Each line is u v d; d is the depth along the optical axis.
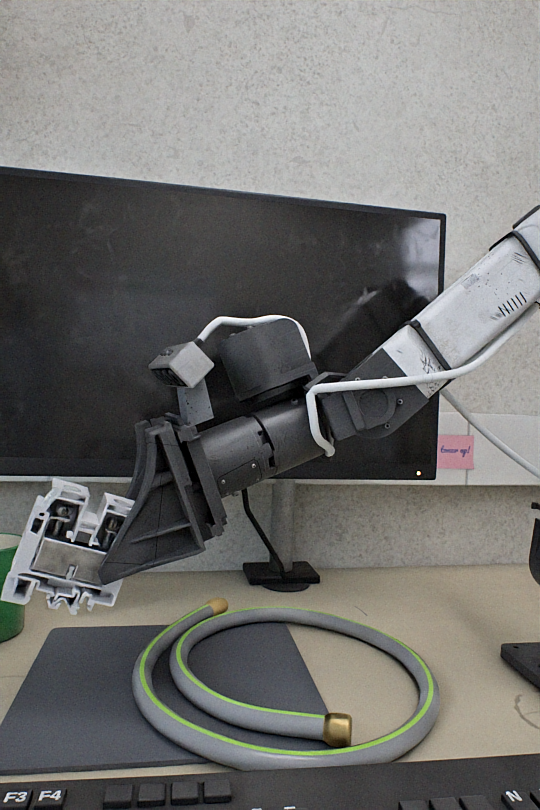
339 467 0.639
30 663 0.515
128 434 0.593
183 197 0.599
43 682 0.474
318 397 0.453
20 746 0.386
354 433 0.438
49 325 0.576
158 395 0.598
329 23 0.838
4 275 0.567
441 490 0.887
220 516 0.423
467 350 0.450
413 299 0.652
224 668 0.512
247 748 0.372
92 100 0.775
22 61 0.757
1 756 0.374
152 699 0.425
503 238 0.463
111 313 0.587
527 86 0.904
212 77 0.806
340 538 0.856
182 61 0.798
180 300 0.601
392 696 0.482
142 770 0.374
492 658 0.561
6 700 0.451
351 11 0.845
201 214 0.603
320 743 0.404
